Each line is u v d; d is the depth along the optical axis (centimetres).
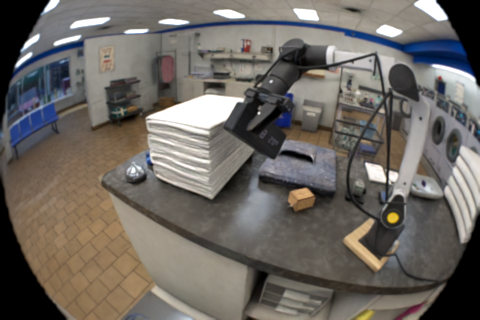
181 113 60.5
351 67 35.0
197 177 57.9
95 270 115.8
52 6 101.7
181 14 522.1
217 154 58.2
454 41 128.0
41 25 137.8
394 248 38.8
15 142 221.2
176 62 520.8
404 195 31.7
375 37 508.3
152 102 555.1
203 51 448.2
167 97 556.4
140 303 80.5
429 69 443.0
